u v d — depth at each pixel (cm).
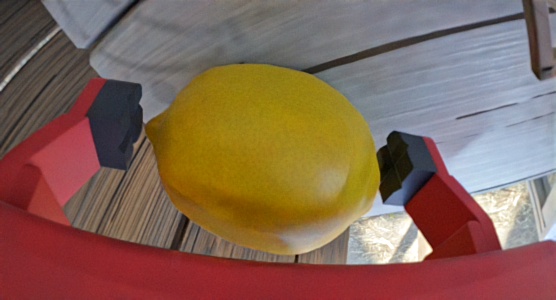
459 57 7.7
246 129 6.3
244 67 7.5
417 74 8.6
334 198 6.6
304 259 42.3
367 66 8.8
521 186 132.2
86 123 5.7
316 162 6.3
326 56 8.9
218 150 6.3
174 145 6.7
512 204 146.4
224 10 8.2
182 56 9.8
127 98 6.5
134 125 7.3
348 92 9.7
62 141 5.1
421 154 7.9
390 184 8.4
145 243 21.4
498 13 6.1
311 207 6.4
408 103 9.5
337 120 6.8
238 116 6.3
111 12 8.8
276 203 6.3
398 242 203.2
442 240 7.6
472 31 6.9
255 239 7.1
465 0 6.3
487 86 8.1
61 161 5.3
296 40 8.7
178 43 9.4
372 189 7.9
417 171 7.5
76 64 18.6
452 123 9.7
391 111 9.9
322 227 6.8
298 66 9.4
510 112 8.5
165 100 11.6
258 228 6.6
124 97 6.4
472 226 6.3
